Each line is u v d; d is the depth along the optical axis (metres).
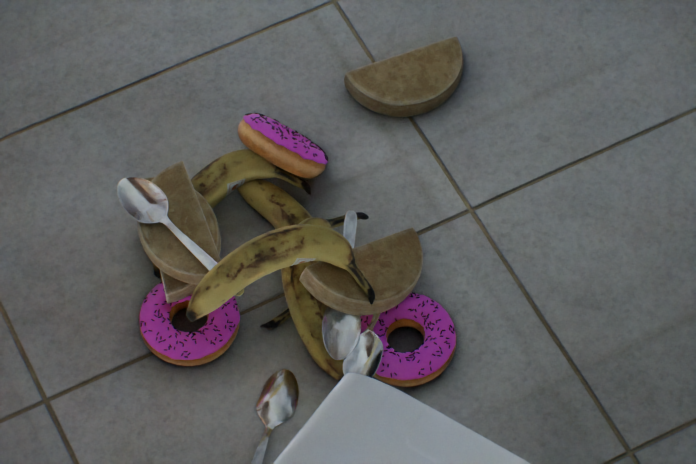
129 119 2.230
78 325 2.089
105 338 2.080
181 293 2.044
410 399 1.581
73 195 2.177
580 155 2.183
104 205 2.169
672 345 2.053
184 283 2.041
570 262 2.111
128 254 2.134
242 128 2.121
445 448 1.556
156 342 2.040
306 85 2.247
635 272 2.102
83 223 2.157
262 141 2.098
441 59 2.224
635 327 2.066
